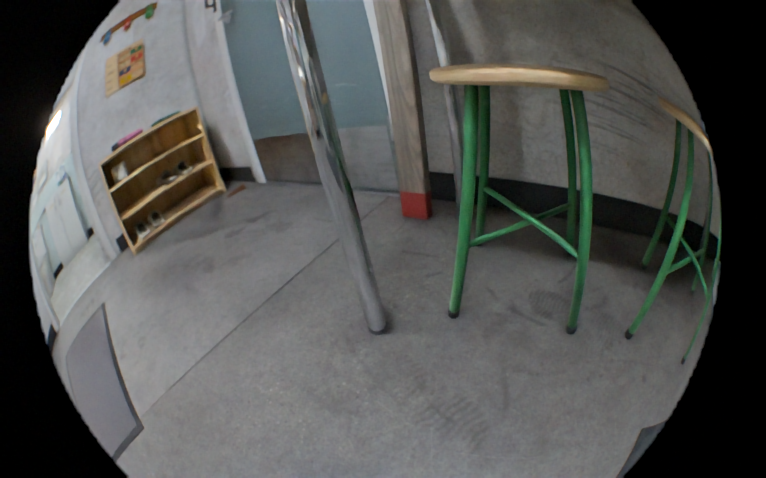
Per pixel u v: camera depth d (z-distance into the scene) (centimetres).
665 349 28.3
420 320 57.9
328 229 97.4
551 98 59.9
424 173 82.5
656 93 34.3
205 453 34.9
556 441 28.4
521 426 33.5
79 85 61.5
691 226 39.9
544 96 60.8
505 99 68.1
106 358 55.2
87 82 69.8
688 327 25.7
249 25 100.3
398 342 54.4
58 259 162.2
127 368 53.3
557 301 52.3
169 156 150.3
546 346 44.6
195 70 144.1
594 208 66.7
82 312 81.8
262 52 106.3
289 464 34.8
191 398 46.9
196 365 55.4
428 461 32.9
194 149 163.6
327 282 74.2
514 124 70.6
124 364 54.6
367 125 100.0
